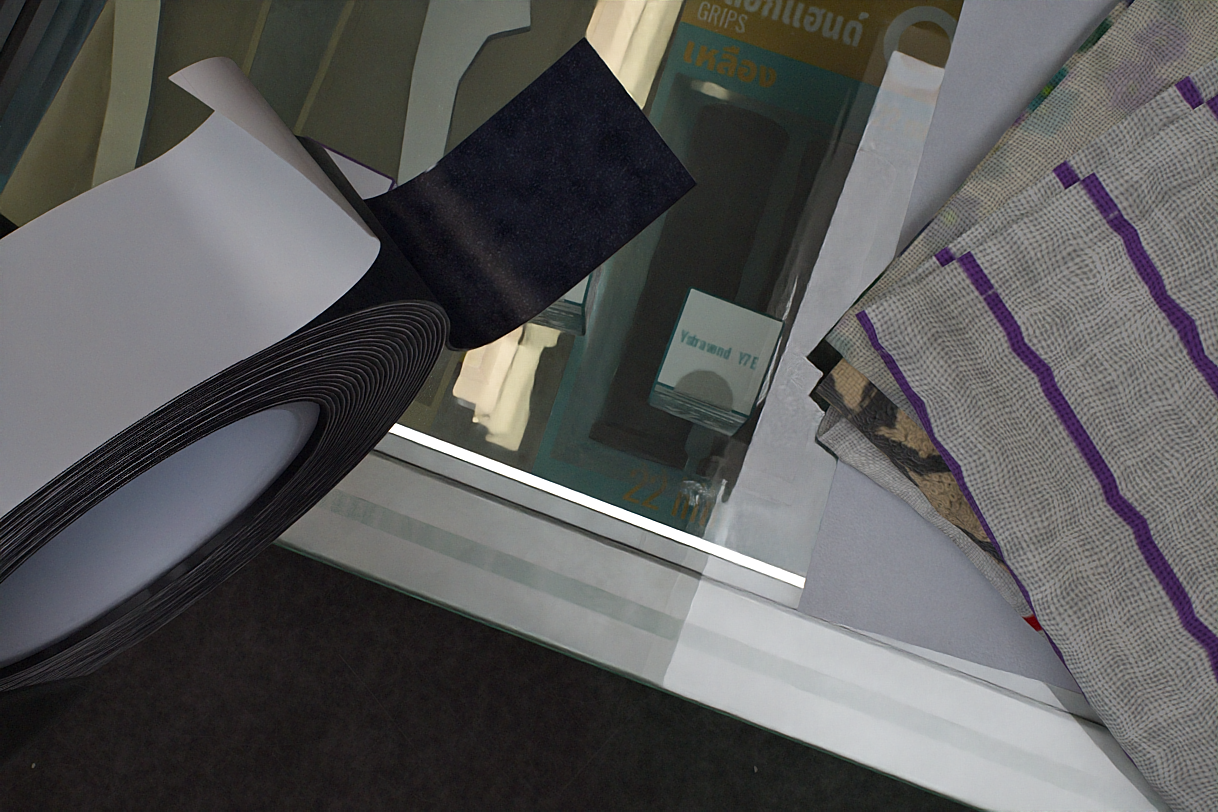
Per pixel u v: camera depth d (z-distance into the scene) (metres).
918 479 0.570
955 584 0.585
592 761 1.528
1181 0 0.572
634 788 1.527
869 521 0.585
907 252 0.568
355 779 1.528
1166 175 0.561
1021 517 0.549
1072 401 0.557
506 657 1.531
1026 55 0.591
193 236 0.291
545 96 0.351
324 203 0.288
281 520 0.357
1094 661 0.555
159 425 0.287
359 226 0.279
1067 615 0.553
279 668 1.531
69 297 0.284
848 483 0.586
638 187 0.348
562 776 1.528
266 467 0.338
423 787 1.527
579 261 0.350
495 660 1.531
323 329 0.296
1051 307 0.559
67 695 0.295
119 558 0.344
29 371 0.281
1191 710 0.557
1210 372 0.558
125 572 0.343
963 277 0.559
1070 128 0.569
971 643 0.584
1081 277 0.560
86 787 1.527
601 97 0.349
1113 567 0.554
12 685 0.339
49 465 0.279
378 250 0.285
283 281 0.291
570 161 0.351
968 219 0.568
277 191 0.291
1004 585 0.578
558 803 1.527
